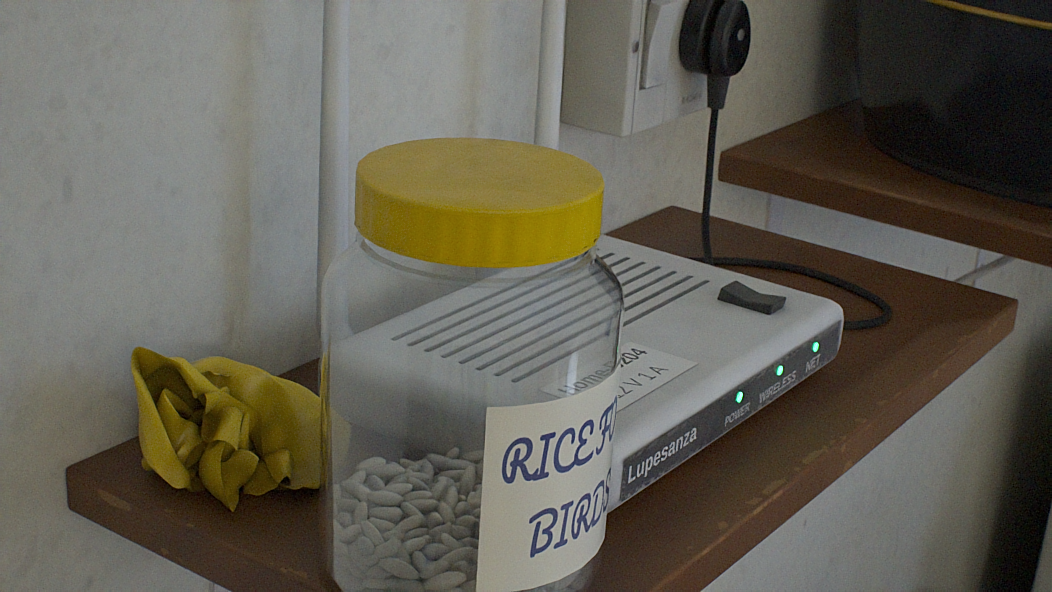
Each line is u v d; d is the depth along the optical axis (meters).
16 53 0.503
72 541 0.580
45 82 0.516
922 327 0.743
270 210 0.623
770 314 0.657
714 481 0.589
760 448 0.616
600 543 0.505
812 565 1.238
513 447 0.459
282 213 0.630
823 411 0.651
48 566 0.572
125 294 0.571
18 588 0.563
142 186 0.564
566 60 0.764
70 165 0.534
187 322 0.601
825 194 0.891
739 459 0.606
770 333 0.639
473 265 0.447
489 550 0.469
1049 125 0.839
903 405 0.677
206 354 0.614
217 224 0.601
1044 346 1.662
